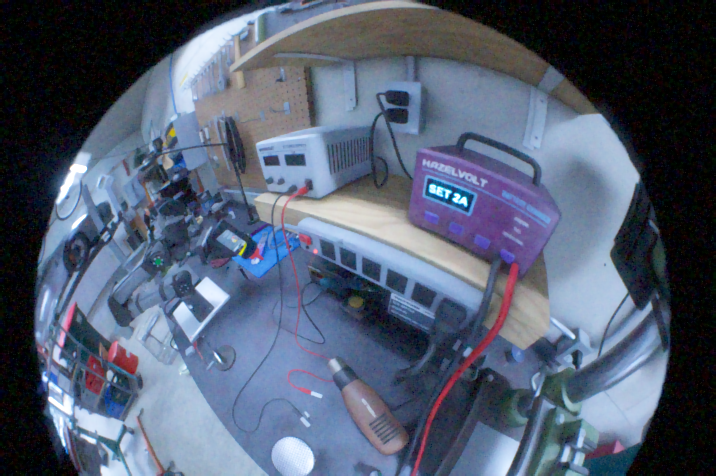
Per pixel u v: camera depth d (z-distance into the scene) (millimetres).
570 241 217
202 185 1136
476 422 335
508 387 367
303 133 243
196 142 599
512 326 200
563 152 111
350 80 225
